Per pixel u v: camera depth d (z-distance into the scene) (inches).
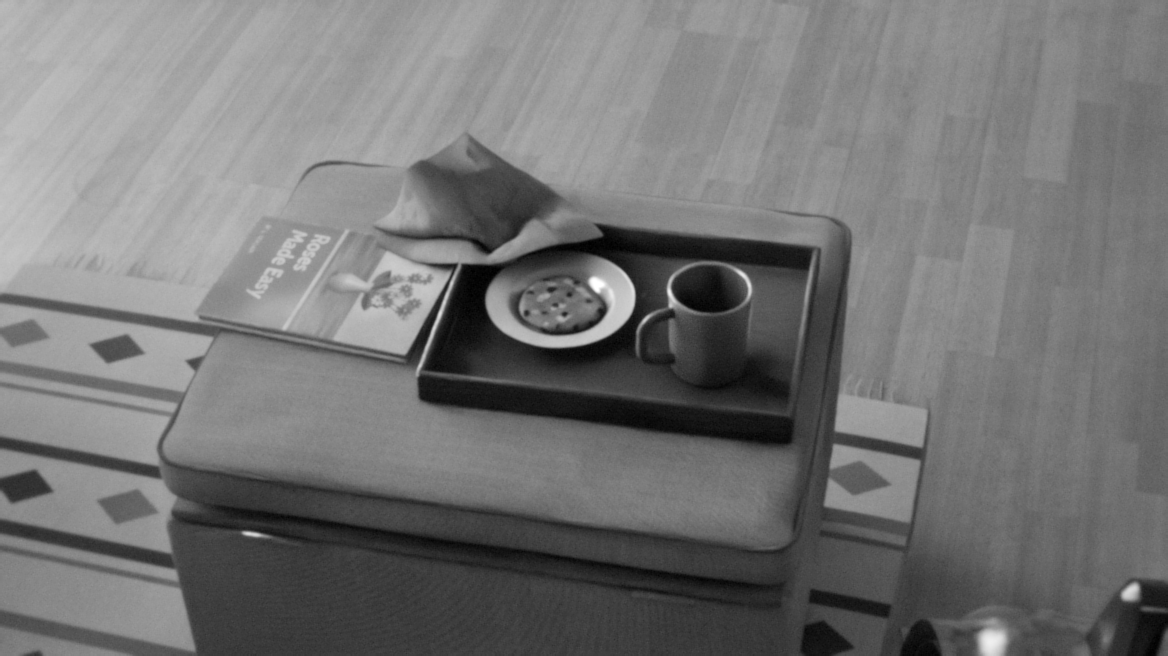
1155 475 91.78
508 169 78.11
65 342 100.46
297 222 79.39
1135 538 88.71
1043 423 94.66
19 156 113.66
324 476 69.36
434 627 73.13
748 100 116.58
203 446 70.61
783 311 74.87
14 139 115.01
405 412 71.48
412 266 77.04
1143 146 112.23
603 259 76.39
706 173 110.98
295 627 75.05
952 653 65.41
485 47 121.66
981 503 90.62
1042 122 114.26
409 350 73.78
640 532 67.23
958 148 112.40
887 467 92.30
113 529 90.15
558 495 68.35
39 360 99.41
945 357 98.51
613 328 73.26
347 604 73.36
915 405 95.83
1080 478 91.73
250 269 77.10
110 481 92.58
